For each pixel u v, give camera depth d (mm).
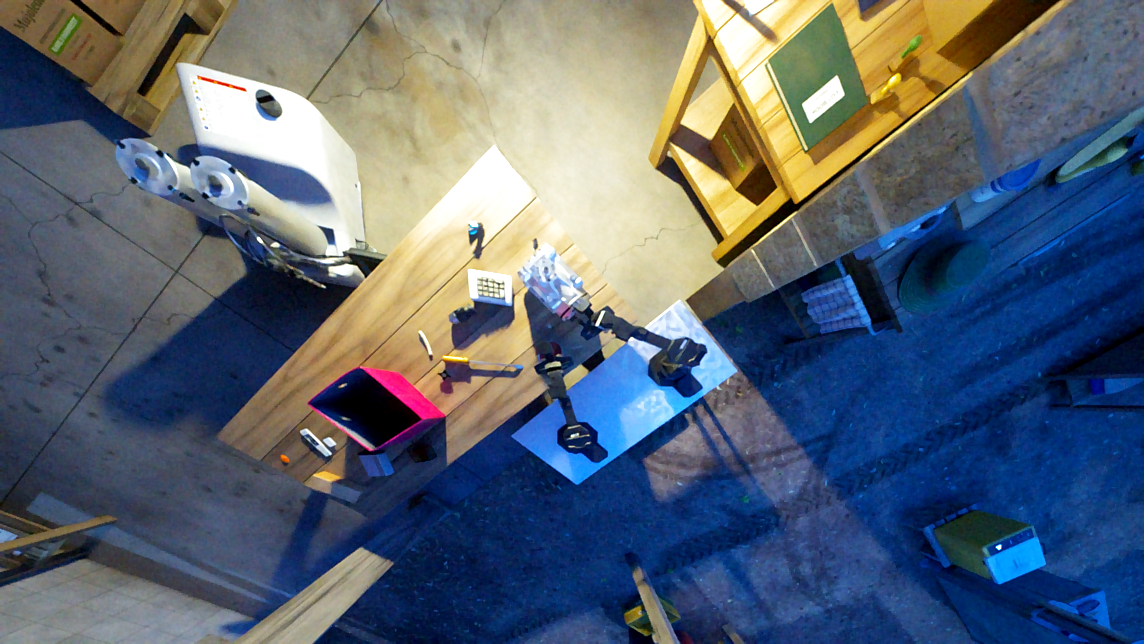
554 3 1389
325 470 1602
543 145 1604
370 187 1626
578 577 3113
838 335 1772
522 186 1140
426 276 1245
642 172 1686
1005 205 1249
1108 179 1235
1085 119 545
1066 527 3365
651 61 1496
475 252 1221
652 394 1671
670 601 3335
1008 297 2160
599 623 3484
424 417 1288
